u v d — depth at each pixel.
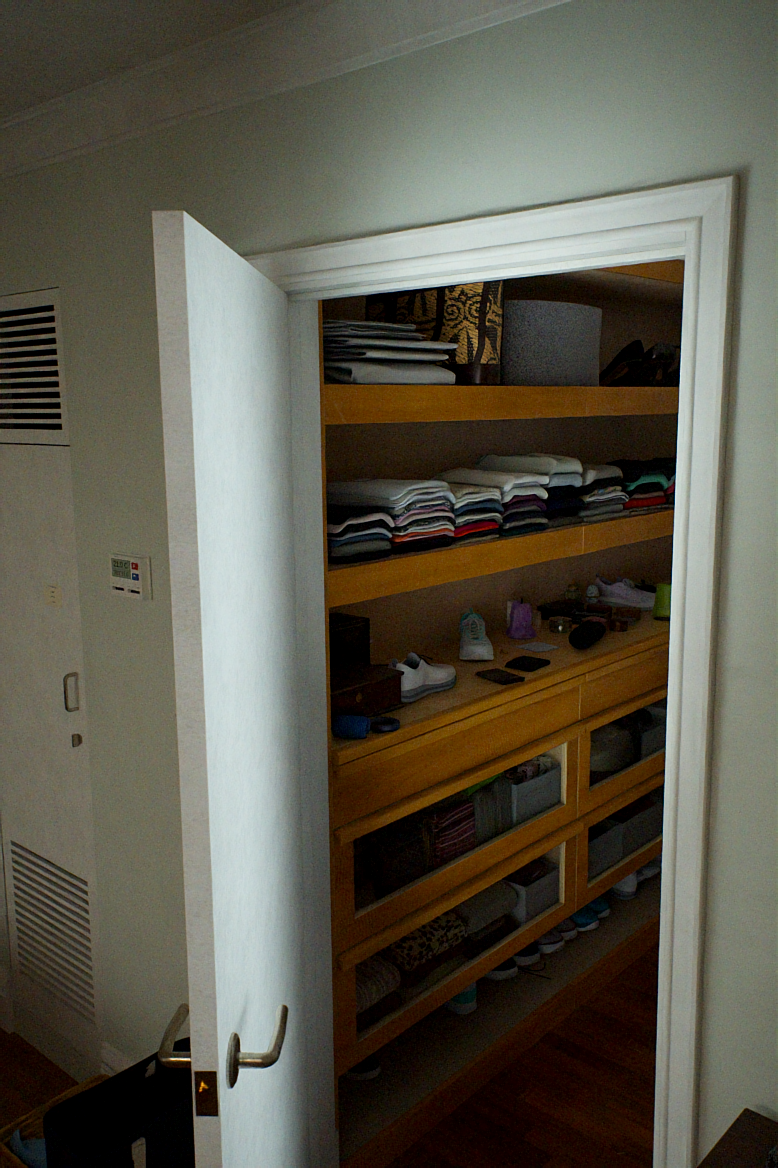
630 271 2.894
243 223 1.905
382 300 2.590
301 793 2.076
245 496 1.424
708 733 1.392
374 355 2.170
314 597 2.060
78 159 2.233
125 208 2.144
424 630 3.080
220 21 1.698
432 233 1.594
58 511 2.496
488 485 2.665
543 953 3.254
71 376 2.370
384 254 1.670
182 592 1.140
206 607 1.167
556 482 2.790
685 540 1.379
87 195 2.229
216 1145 1.256
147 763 2.372
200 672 1.155
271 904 1.650
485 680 2.735
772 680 1.336
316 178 1.764
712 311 1.311
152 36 1.764
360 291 1.783
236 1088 1.347
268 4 1.628
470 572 2.489
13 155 2.375
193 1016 1.228
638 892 3.665
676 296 3.548
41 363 2.896
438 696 2.590
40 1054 2.933
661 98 1.334
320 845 2.152
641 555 4.041
